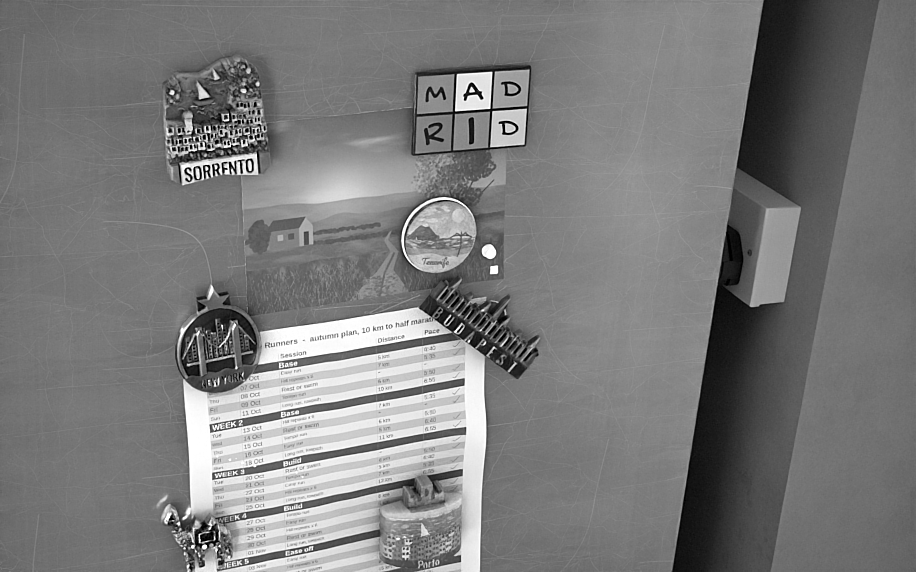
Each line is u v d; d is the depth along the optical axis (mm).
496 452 1105
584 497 1153
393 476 1079
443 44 964
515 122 999
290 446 1035
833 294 1254
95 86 891
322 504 1064
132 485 1003
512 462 1114
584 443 1133
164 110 905
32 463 970
